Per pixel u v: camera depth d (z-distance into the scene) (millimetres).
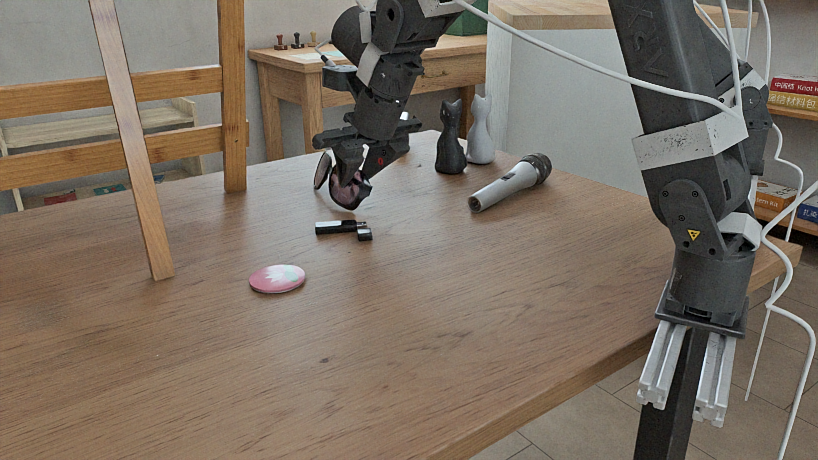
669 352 484
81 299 614
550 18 1637
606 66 1681
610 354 518
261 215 816
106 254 710
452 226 774
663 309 532
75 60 2127
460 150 955
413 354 520
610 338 539
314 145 734
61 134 1954
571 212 812
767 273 669
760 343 988
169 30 2275
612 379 1677
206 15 2336
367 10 690
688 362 753
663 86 482
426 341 538
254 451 418
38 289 634
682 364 758
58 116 2149
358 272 661
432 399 466
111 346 537
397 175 964
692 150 475
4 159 705
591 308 586
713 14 1619
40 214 829
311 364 509
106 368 507
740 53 1656
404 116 1089
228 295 618
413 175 963
